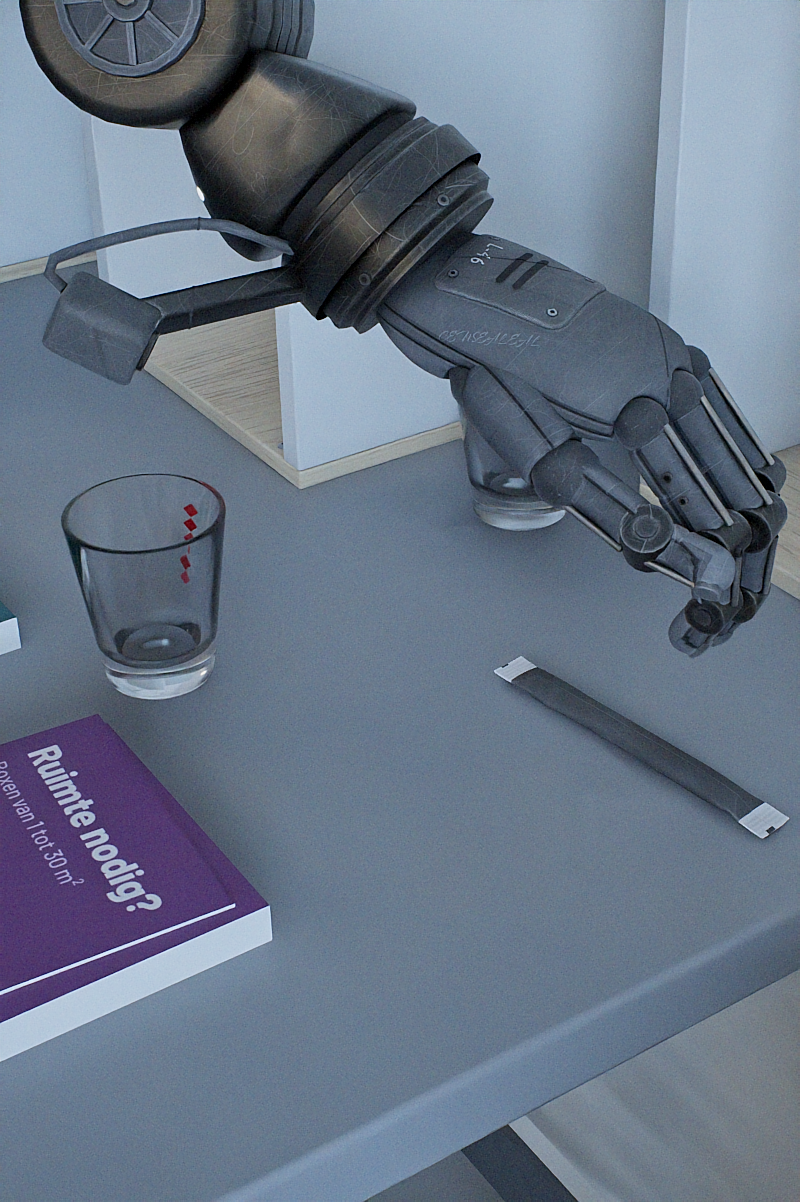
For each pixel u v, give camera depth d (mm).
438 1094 444
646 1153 1187
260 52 495
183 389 771
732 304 656
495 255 510
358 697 586
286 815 535
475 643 611
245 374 777
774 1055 1026
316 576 650
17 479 718
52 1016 459
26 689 594
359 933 492
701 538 476
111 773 533
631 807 535
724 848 518
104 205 788
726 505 500
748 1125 1071
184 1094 445
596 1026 467
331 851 521
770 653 602
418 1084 446
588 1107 1236
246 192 501
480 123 677
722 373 669
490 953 484
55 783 530
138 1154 429
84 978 463
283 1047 457
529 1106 466
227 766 556
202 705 584
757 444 514
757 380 681
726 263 646
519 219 706
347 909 500
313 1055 455
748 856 515
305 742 566
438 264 508
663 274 638
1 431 754
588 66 693
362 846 523
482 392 495
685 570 475
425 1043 457
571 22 680
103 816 516
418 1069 450
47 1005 456
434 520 683
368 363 696
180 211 809
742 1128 1078
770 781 544
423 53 650
